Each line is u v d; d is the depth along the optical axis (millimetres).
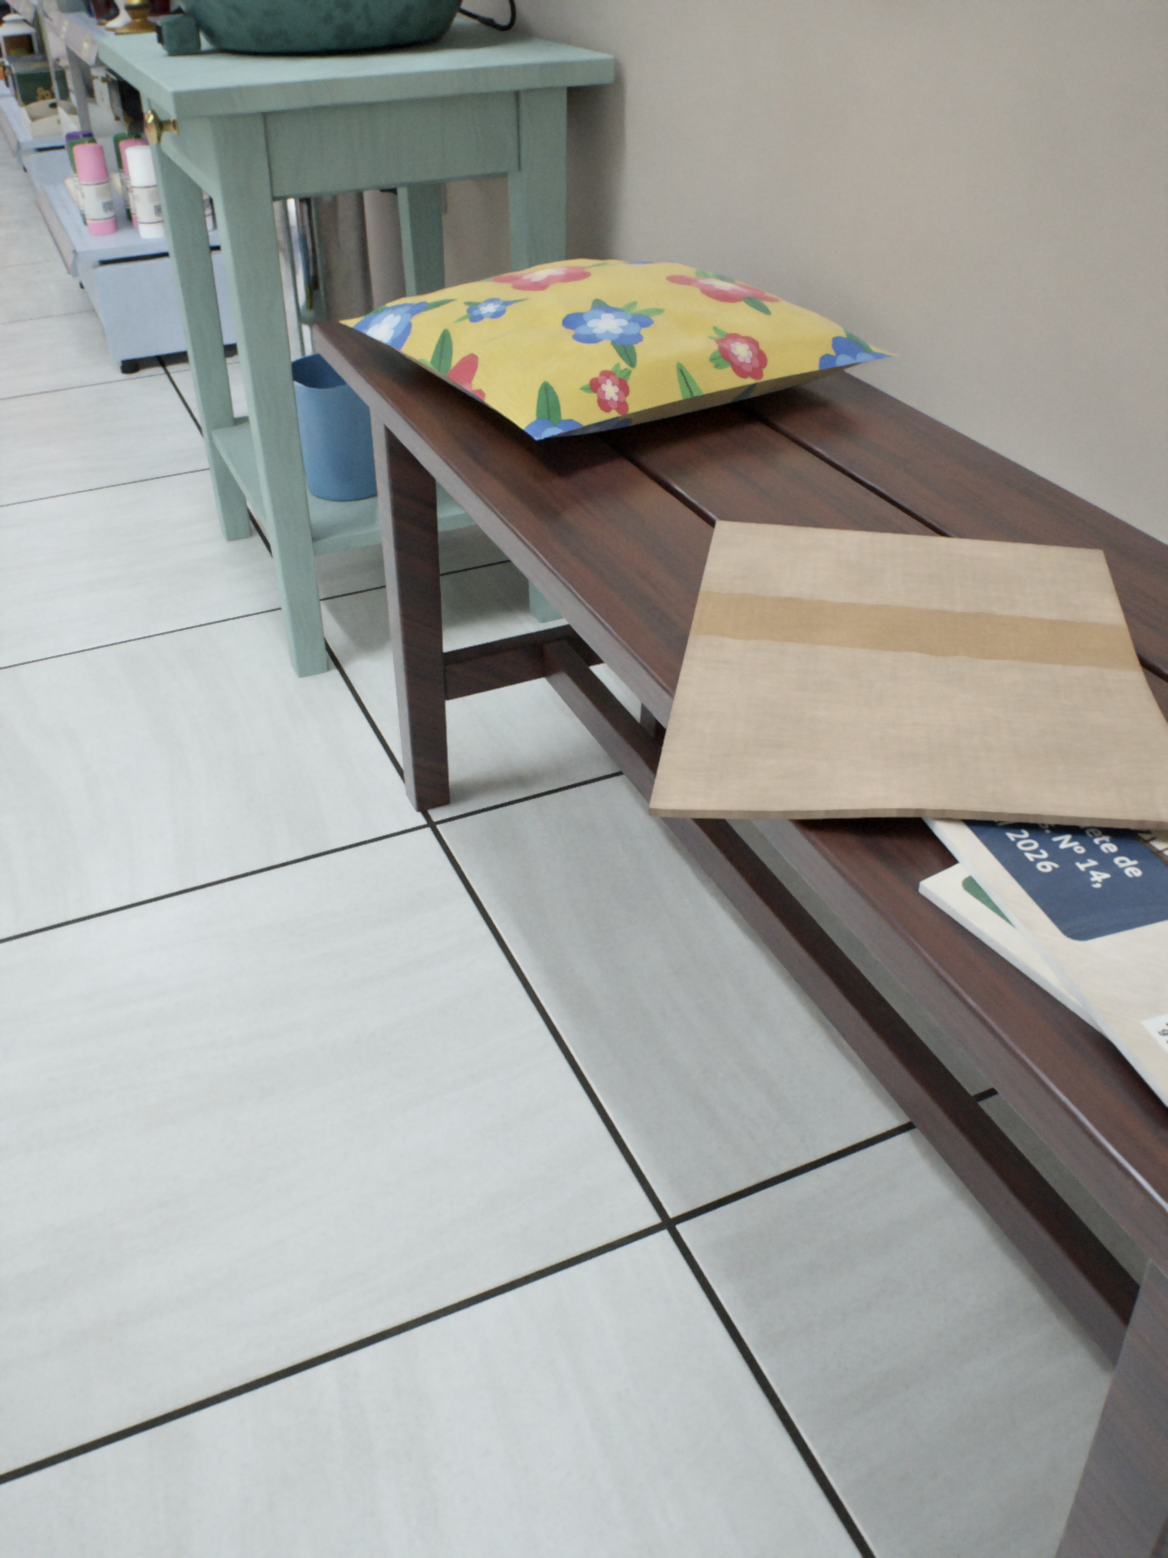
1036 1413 784
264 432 1321
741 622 657
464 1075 1012
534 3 1381
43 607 1643
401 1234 895
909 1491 747
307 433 1458
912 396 971
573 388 824
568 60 1209
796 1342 826
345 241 1918
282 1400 797
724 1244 886
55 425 2172
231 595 1662
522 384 834
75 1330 835
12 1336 831
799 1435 777
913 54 872
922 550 722
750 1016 1060
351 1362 818
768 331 901
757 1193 920
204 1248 886
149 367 2410
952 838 504
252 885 1198
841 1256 877
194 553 1763
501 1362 817
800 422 894
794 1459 764
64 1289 859
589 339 860
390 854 1233
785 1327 835
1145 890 478
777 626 653
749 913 960
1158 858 493
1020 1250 736
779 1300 851
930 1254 877
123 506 1894
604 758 1359
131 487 1951
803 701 596
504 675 1236
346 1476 758
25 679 1500
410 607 1138
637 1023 1055
